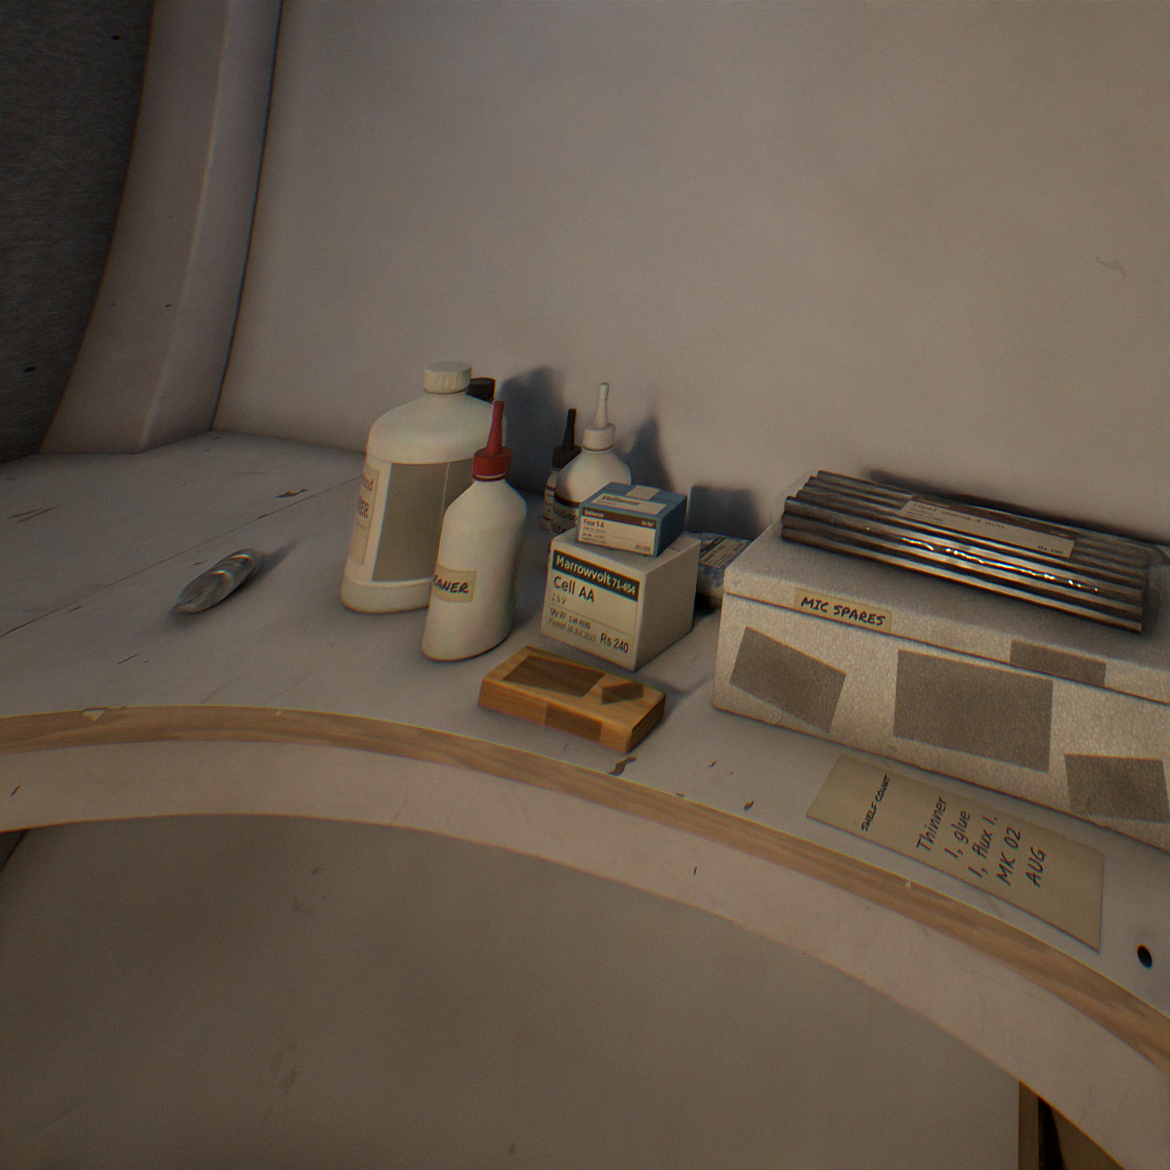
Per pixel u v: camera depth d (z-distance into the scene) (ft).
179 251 3.655
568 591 2.493
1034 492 2.925
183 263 3.648
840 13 3.175
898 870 1.872
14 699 2.459
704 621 2.669
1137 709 2.026
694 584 2.604
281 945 3.545
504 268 3.498
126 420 3.653
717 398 3.236
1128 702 2.032
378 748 2.201
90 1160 3.609
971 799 2.070
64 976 3.708
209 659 2.456
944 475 3.006
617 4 3.415
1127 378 2.863
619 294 3.360
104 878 3.723
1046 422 2.924
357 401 3.656
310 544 2.933
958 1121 2.923
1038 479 2.924
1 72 3.450
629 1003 3.212
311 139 3.778
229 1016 3.560
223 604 2.660
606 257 3.381
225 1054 3.548
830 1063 3.028
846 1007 3.021
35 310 3.603
